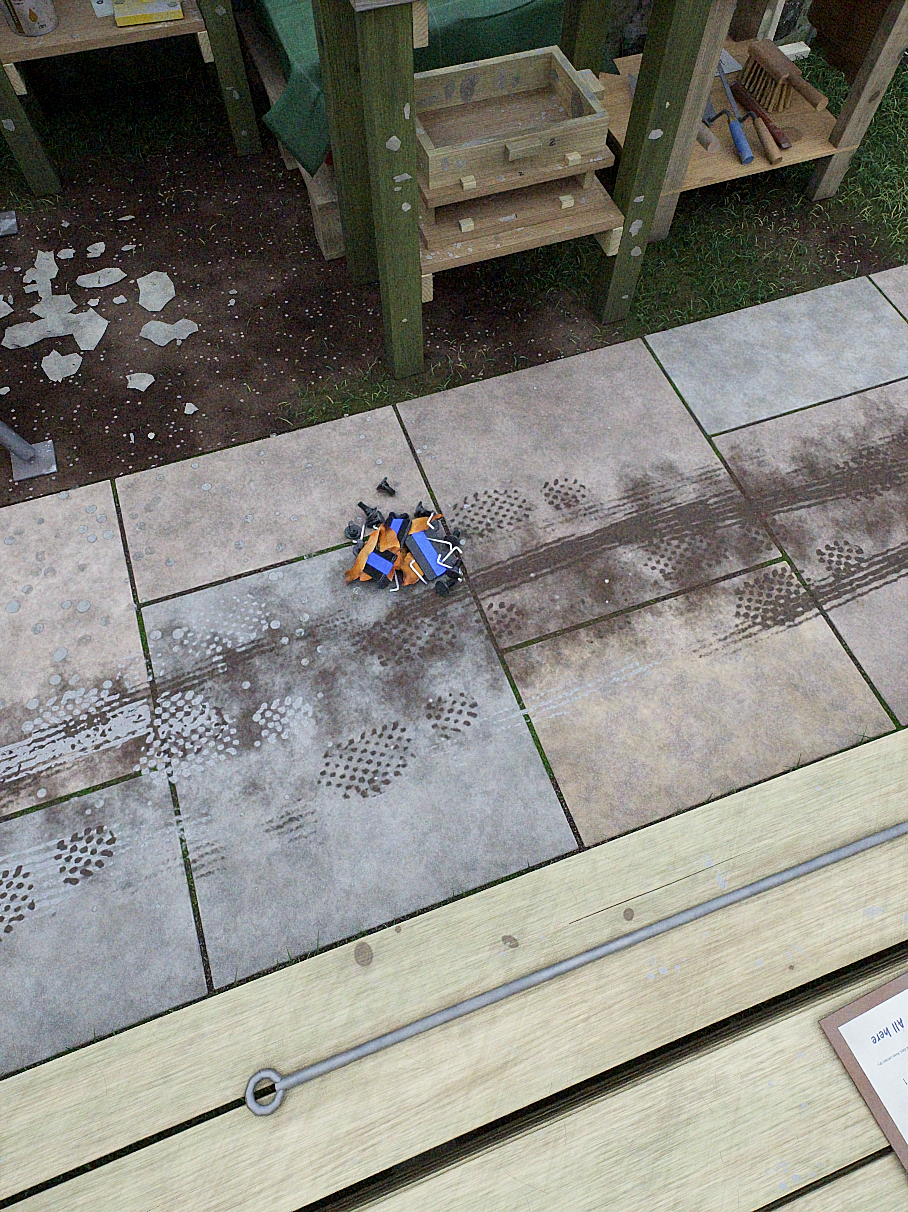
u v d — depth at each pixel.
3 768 1.218
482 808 1.197
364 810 1.194
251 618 1.347
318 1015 0.821
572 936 0.859
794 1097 0.784
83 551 1.408
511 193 1.459
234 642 1.325
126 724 1.253
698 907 0.866
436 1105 0.785
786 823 0.919
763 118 1.796
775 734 1.257
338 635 1.331
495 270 1.770
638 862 0.896
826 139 1.788
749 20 1.938
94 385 1.595
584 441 1.538
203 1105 0.783
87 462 1.502
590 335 1.675
